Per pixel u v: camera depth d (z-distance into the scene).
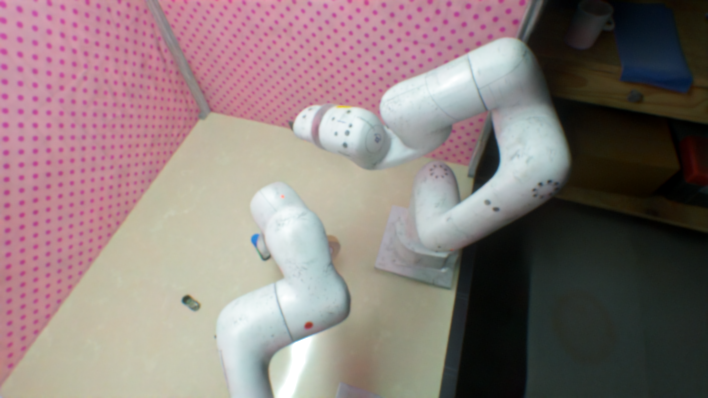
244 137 1.116
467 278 0.844
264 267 0.877
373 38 0.788
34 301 0.781
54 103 0.726
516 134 0.470
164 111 1.014
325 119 0.568
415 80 0.494
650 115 1.559
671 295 1.507
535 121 0.464
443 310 0.803
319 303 0.444
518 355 1.406
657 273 1.561
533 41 1.028
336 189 0.994
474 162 0.978
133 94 0.902
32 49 0.667
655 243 1.637
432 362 0.746
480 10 0.674
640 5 1.097
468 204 0.516
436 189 0.624
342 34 0.804
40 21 0.669
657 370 1.358
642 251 1.618
